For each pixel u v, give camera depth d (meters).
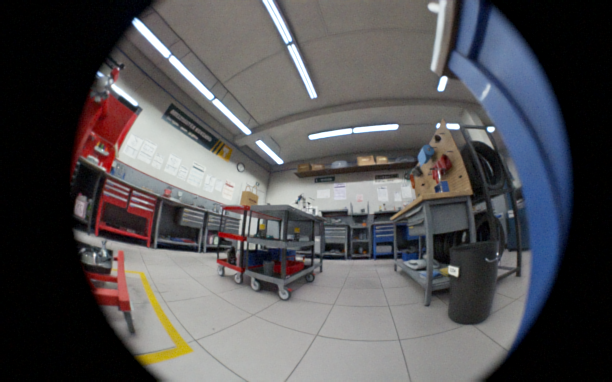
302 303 0.944
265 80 2.182
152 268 0.644
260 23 1.111
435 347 0.257
